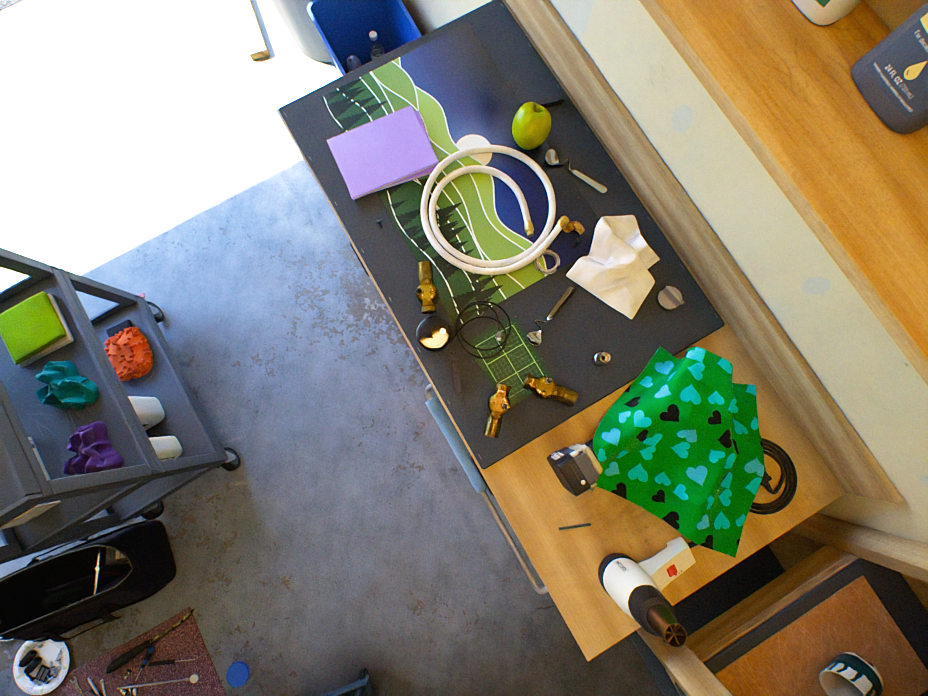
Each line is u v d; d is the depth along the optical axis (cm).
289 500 170.4
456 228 98.0
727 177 78.0
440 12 152.0
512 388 92.1
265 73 200.6
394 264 96.9
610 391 92.3
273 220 189.1
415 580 165.6
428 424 175.0
